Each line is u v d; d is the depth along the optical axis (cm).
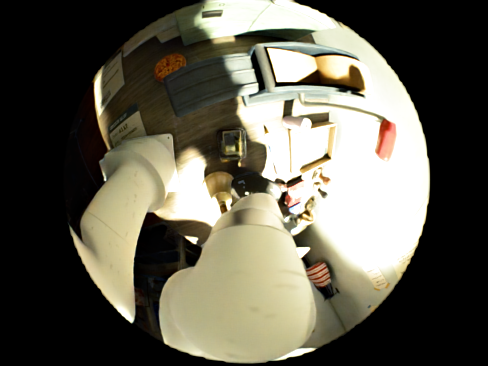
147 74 7.7
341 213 34.3
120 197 6.3
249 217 7.4
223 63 7.9
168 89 7.7
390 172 10.7
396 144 6.9
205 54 9.8
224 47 9.7
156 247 113.7
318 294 51.8
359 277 18.0
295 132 22.9
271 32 7.0
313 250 67.3
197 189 24.6
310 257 75.4
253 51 7.4
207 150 20.6
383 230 12.8
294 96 17.2
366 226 20.9
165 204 23.7
